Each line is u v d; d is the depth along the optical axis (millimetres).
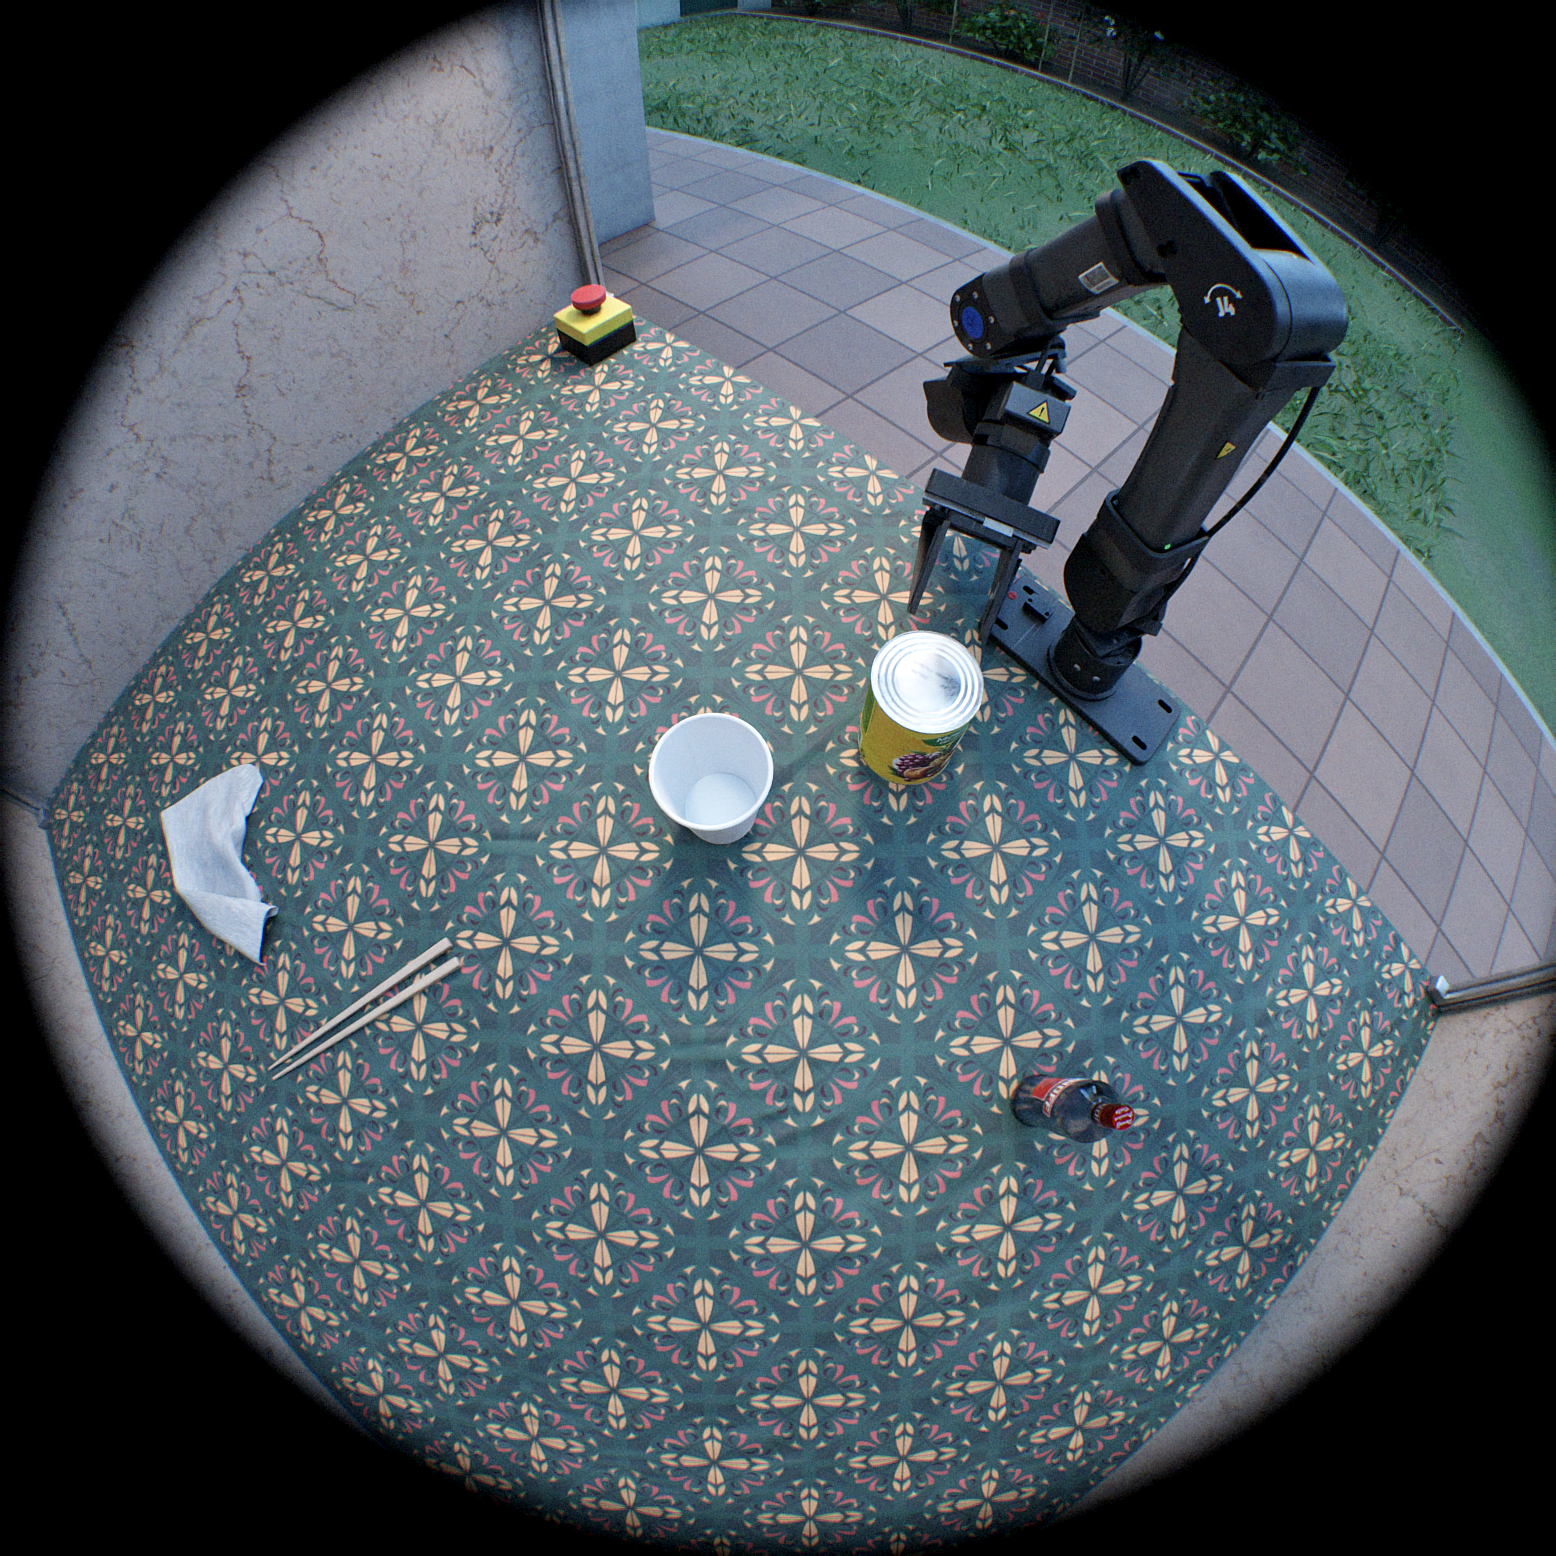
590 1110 465
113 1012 445
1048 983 506
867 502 662
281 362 521
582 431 696
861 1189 449
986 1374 386
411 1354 366
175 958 476
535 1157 448
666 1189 445
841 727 577
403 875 522
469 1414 348
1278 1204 427
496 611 612
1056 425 422
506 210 592
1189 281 261
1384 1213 357
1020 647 597
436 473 677
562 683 586
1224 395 296
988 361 467
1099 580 481
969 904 528
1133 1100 471
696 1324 404
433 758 559
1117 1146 457
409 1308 385
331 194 416
